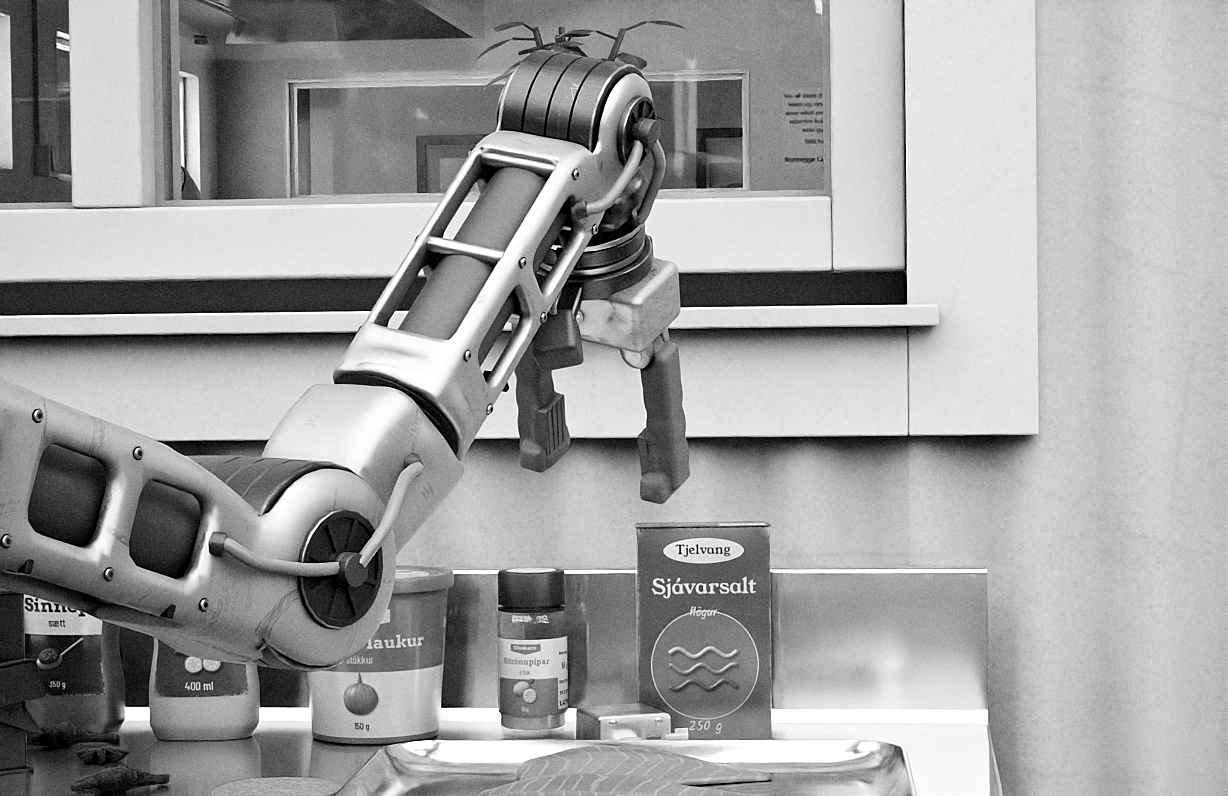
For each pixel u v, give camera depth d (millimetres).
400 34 8681
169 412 1878
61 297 2031
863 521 1870
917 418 1825
